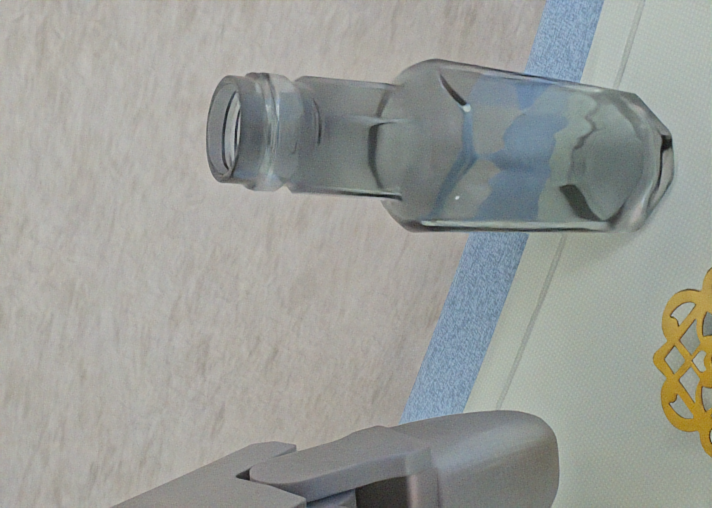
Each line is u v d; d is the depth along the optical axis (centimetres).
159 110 39.9
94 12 37.0
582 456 25.6
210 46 39.1
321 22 40.0
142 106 39.6
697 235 22.1
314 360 49.3
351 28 40.6
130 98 39.2
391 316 49.4
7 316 42.6
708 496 20.7
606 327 25.2
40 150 39.2
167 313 45.1
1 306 42.3
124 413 47.4
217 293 45.3
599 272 25.7
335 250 46.1
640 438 23.4
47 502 49.0
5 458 46.7
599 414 25.1
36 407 45.6
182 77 39.4
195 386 47.8
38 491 48.4
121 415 47.4
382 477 12.0
